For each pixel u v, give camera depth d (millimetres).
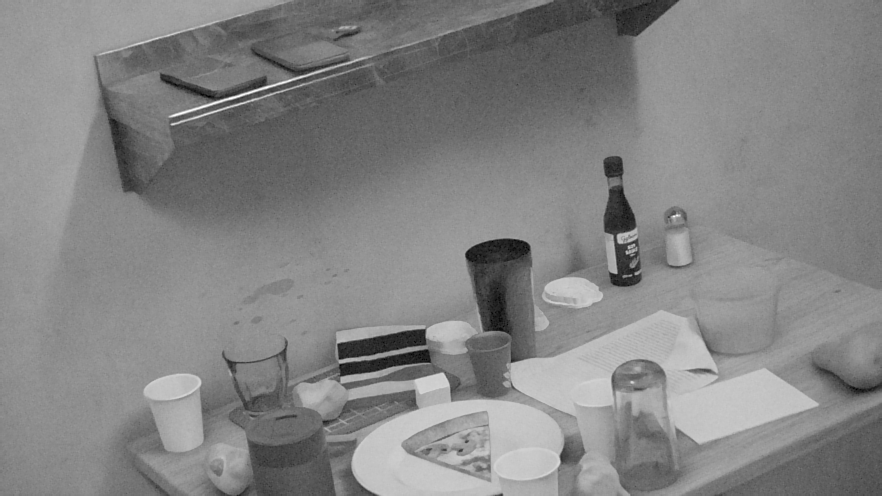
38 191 2347
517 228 2746
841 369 2313
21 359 2389
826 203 3058
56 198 2362
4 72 2288
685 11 2813
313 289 2590
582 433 2247
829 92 3003
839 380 2360
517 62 2677
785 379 2382
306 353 2608
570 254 2809
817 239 3067
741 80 2902
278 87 2260
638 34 2730
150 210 2433
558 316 2656
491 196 2709
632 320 2610
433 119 2626
